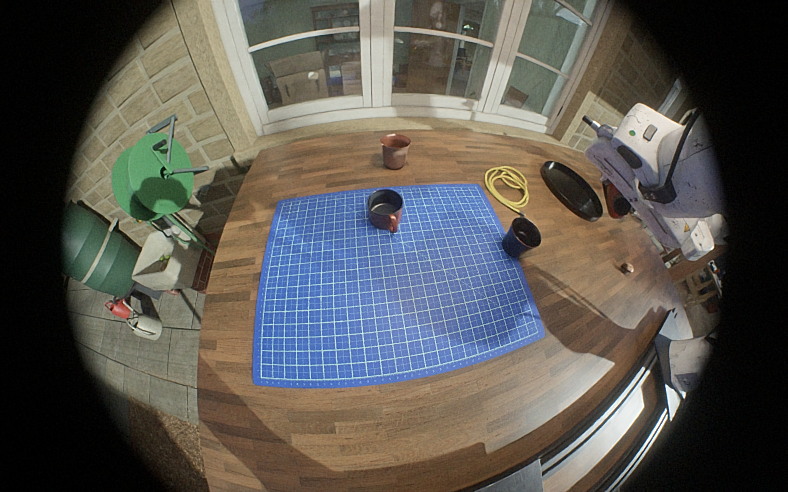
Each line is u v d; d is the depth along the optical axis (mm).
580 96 695
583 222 496
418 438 224
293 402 242
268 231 419
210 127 584
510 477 145
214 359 254
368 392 264
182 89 381
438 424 237
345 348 299
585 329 311
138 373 623
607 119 773
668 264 1499
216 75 413
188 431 559
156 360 753
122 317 775
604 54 407
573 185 597
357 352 297
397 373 281
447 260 397
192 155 647
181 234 901
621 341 281
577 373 261
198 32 241
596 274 389
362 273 374
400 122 843
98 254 432
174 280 814
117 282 604
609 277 384
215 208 997
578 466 144
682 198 53
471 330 322
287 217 440
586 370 260
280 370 266
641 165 89
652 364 196
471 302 350
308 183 510
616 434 155
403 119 866
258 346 282
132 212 385
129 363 625
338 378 271
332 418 235
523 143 746
